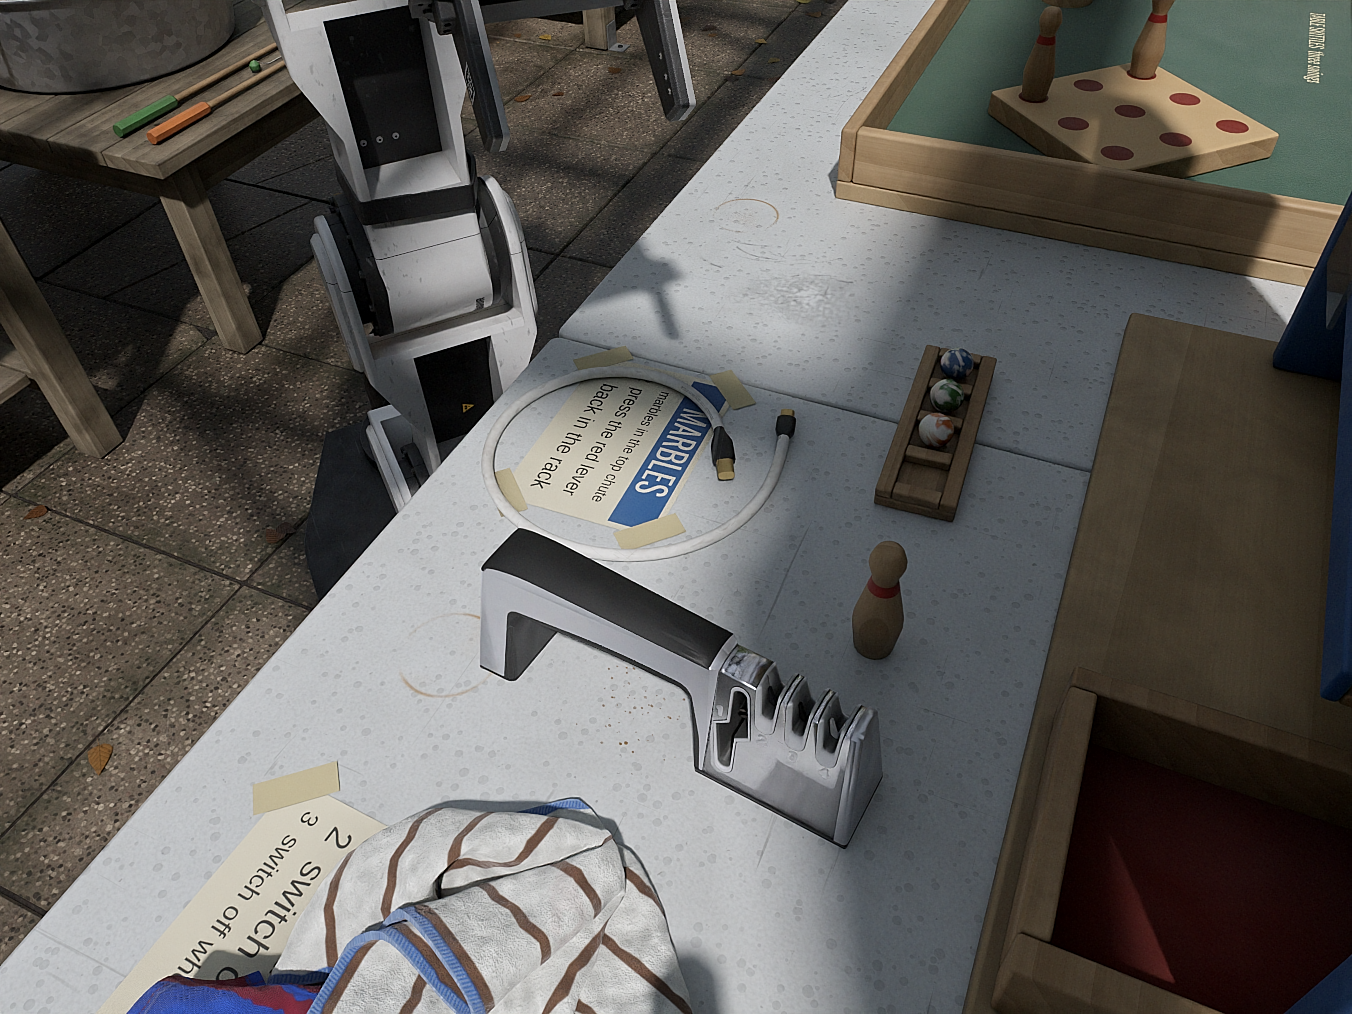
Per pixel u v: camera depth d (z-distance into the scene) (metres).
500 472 0.640
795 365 0.709
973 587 0.565
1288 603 0.529
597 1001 0.403
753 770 0.466
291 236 2.284
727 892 0.448
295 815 0.479
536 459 0.648
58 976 0.431
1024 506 0.608
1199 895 0.421
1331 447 0.610
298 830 0.474
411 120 0.933
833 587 0.568
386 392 1.045
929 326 0.737
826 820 0.456
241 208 2.378
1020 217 0.812
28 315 1.571
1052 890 0.386
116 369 1.954
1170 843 0.437
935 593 0.563
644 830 0.470
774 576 0.575
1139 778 0.459
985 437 0.652
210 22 1.908
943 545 0.588
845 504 0.613
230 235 2.293
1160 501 0.583
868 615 0.510
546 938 0.391
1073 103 0.895
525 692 0.525
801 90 1.022
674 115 0.456
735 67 2.858
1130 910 0.417
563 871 0.411
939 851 0.459
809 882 0.450
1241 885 0.423
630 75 2.841
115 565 1.596
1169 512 0.577
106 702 1.415
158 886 0.457
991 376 0.673
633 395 0.690
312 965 0.413
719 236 0.832
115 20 1.762
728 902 0.445
